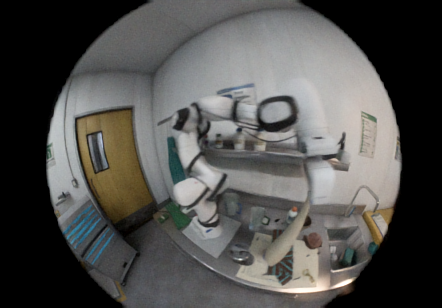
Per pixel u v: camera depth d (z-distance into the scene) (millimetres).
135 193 1180
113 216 740
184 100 806
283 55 298
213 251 359
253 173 683
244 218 593
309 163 158
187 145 414
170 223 538
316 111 121
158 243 931
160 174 1585
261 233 456
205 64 571
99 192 600
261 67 409
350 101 172
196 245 402
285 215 548
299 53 233
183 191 322
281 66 345
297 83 123
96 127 516
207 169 398
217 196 861
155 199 1482
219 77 568
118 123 830
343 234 211
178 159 1054
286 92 151
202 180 371
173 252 851
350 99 166
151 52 501
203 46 496
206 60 551
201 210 371
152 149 1401
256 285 168
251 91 504
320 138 120
